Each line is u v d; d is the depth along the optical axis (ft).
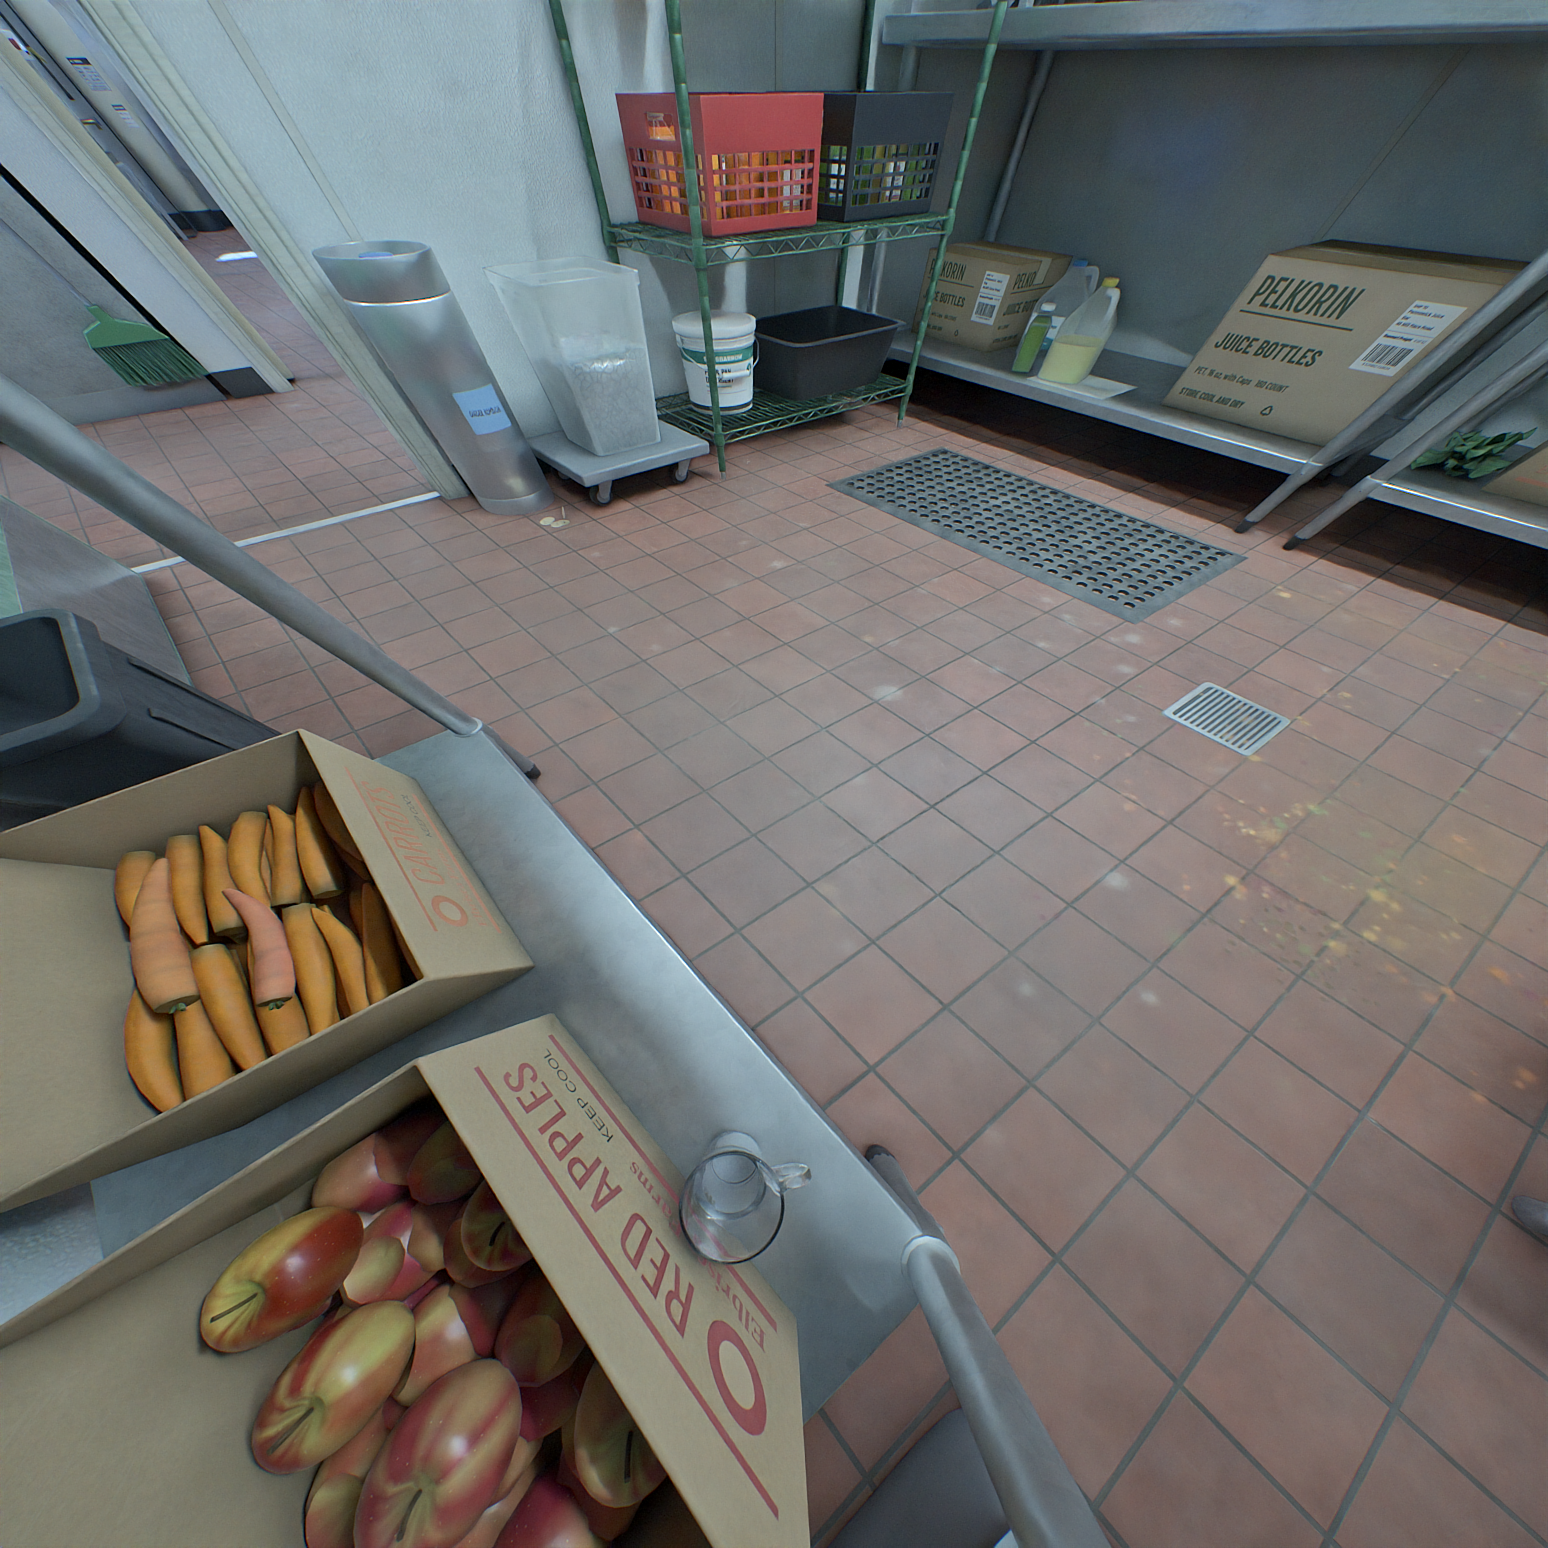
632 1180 1.179
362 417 6.006
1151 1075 2.075
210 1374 1.001
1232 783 2.931
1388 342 3.479
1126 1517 1.439
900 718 3.221
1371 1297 1.699
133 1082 1.299
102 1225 1.307
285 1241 1.031
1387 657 3.569
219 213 13.128
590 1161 1.122
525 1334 1.035
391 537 4.460
